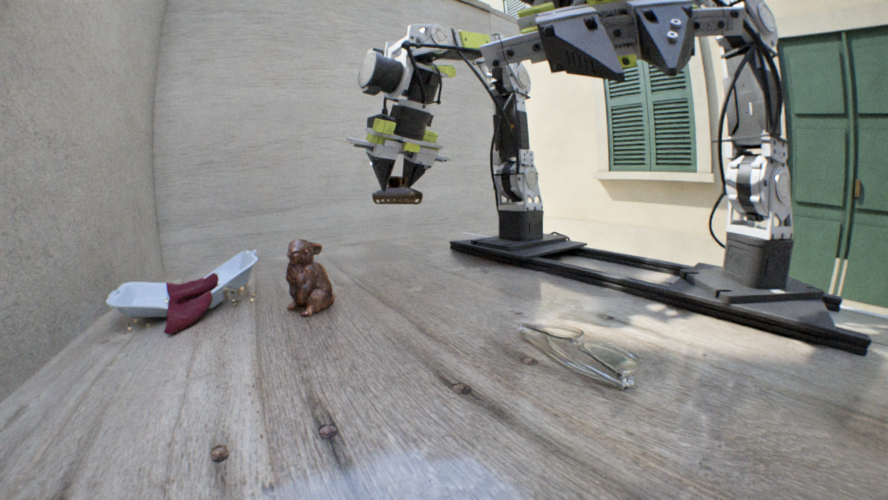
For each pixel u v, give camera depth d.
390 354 0.280
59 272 0.291
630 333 0.285
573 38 0.145
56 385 0.144
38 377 0.143
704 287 0.308
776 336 0.210
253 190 1.038
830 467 0.066
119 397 0.161
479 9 1.420
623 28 0.149
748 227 0.283
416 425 0.184
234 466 0.131
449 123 1.450
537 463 0.145
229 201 0.993
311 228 1.190
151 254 0.768
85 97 0.341
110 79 0.428
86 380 0.166
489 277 0.525
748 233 0.278
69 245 0.327
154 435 0.136
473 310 0.383
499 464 0.147
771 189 0.234
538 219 0.671
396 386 0.229
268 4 0.886
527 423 0.180
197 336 0.295
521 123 0.602
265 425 0.172
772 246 0.246
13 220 0.187
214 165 0.936
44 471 0.070
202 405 0.180
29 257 0.218
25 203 0.210
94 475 0.086
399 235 1.409
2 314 0.157
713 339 0.239
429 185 1.450
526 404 0.199
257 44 0.914
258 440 0.157
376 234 1.348
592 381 0.215
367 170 1.277
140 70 0.590
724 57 0.255
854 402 0.092
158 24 0.640
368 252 0.788
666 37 0.115
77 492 0.071
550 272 0.528
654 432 0.148
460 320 0.354
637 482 0.115
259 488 0.120
